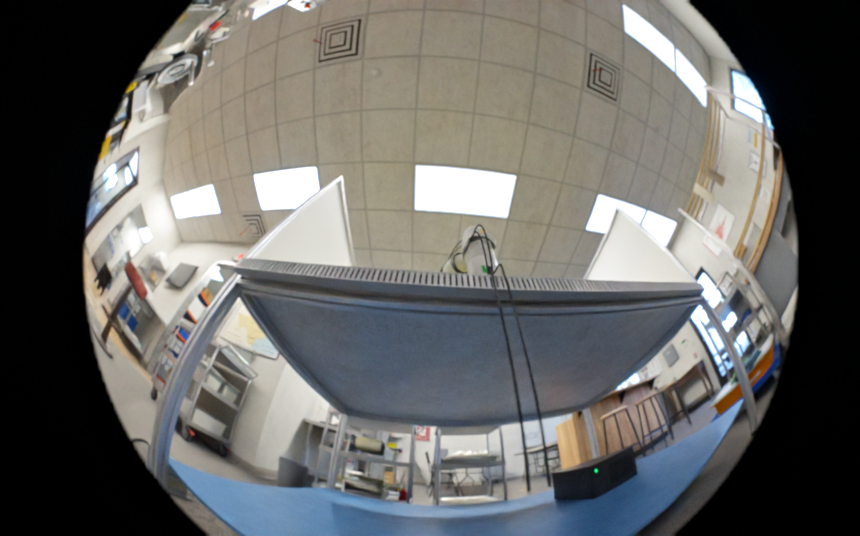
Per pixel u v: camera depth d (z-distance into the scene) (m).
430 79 1.742
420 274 0.467
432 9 1.204
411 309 0.470
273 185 2.370
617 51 1.162
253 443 0.873
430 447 4.394
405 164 2.320
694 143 1.518
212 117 1.532
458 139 2.143
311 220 0.931
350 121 1.988
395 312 0.464
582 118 1.848
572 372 0.794
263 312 0.554
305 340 0.651
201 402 0.883
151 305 0.992
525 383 0.823
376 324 0.562
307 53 1.392
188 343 0.248
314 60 1.466
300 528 0.149
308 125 1.959
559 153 2.149
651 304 0.466
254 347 1.577
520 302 0.478
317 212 0.980
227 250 2.766
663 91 1.254
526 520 0.344
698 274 2.067
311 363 0.769
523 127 2.014
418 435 4.626
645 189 2.243
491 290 0.443
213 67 0.987
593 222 2.653
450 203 2.597
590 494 0.356
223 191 2.321
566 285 0.463
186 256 2.455
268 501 0.207
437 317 0.470
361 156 2.240
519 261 3.107
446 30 1.382
